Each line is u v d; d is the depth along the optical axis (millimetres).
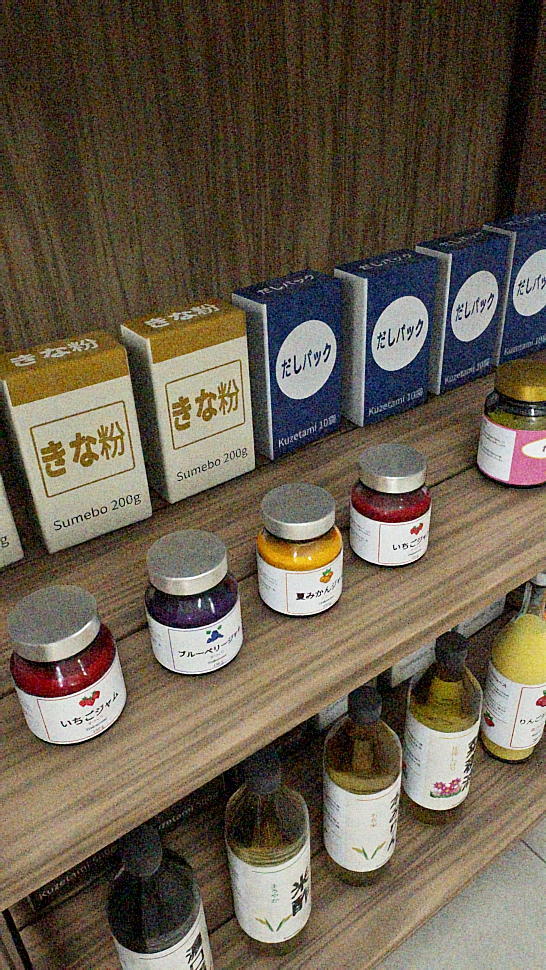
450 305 772
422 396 804
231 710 470
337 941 778
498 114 883
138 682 493
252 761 653
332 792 748
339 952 769
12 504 677
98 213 649
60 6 564
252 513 651
